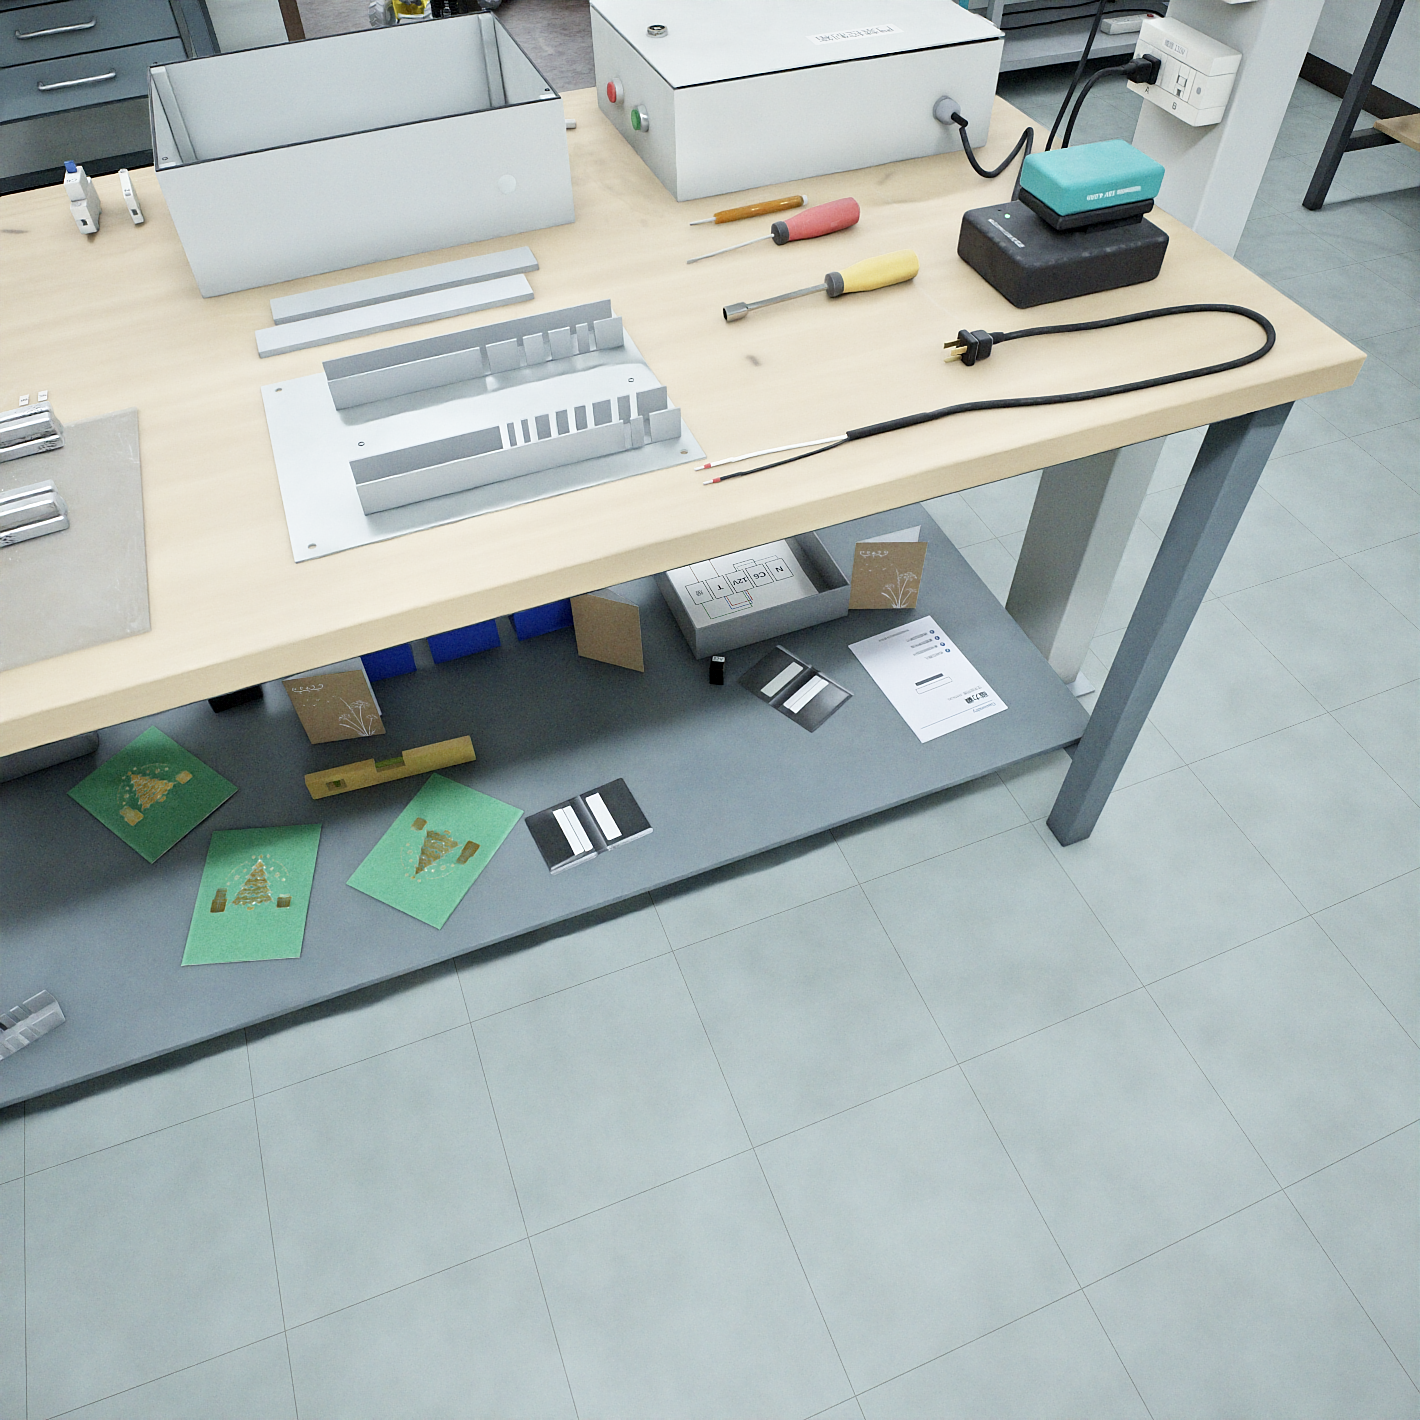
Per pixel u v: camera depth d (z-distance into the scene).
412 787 1.496
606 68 1.294
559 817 1.456
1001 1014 1.478
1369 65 2.683
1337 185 3.091
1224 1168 1.339
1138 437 0.951
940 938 1.555
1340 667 1.876
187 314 1.063
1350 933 1.545
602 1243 1.298
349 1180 1.349
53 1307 1.253
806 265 1.100
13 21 2.232
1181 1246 1.281
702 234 1.146
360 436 0.921
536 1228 1.310
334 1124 1.395
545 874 1.403
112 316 1.065
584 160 1.271
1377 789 1.707
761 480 0.876
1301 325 1.019
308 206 1.055
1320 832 1.657
